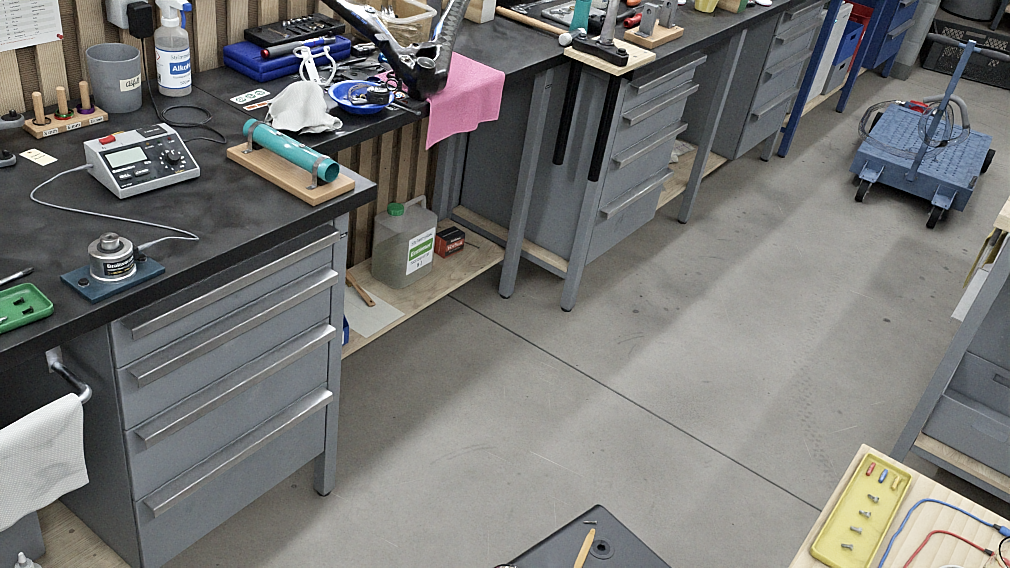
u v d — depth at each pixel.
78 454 1.373
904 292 3.543
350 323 2.603
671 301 3.248
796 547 2.376
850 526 1.283
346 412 2.542
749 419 2.774
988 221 4.189
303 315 1.856
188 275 1.474
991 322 2.614
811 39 4.030
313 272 1.819
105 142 1.624
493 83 2.315
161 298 1.512
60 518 1.916
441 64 2.122
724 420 2.753
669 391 2.829
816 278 3.532
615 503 2.409
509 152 3.018
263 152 1.785
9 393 1.872
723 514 2.434
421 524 2.256
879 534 1.284
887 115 4.624
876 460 1.408
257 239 1.571
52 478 1.355
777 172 4.291
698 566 2.276
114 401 1.557
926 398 2.477
